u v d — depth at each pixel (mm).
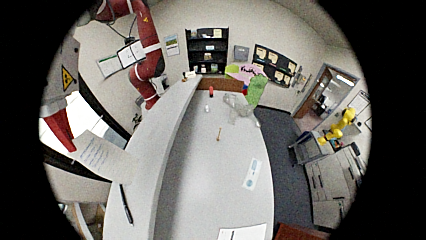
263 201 170
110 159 61
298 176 624
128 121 991
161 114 283
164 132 224
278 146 1145
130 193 93
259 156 313
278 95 1494
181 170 295
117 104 711
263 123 1571
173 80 1658
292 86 1111
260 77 578
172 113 282
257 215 135
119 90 691
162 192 221
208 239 91
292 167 787
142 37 137
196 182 262
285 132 1344
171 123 248
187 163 317
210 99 641
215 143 379
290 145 1097
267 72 1148
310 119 1633
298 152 769
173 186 245
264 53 842
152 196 104
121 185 95
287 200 446
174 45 958
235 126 444
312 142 587
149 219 64
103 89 405
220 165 307
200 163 317
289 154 975
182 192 231
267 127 1486
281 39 454
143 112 530
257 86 667
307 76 670
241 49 896
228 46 936
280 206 433
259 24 418
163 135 217
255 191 210
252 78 585
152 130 231
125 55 204
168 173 282
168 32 712
